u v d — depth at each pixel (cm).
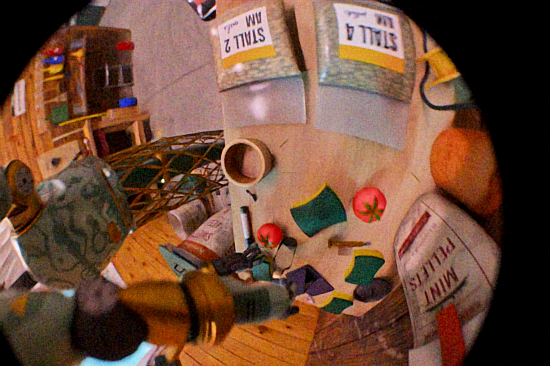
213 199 163.6
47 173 64.5
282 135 19.8
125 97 124.7
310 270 31.0
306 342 61.2
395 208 14.8
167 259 87.4
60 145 70.9
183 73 88.4
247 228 33.2
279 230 27.7
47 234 9.2
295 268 34.1
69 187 14.6
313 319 73.3
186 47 68.0
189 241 91.9
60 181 13.4
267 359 56.2
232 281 11.7
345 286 28.3
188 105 109.3
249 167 26.1
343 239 23.3
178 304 6.8
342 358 26.0
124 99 120.7
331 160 17.9
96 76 66.6
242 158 25.7
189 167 60.2
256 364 54.3
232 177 25.1
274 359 55.7
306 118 16.4
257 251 29.9
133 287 6.0
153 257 129.4
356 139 14.1
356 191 18.0
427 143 6.9
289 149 20.6
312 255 29.2
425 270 7.0
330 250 26.1
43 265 8.0
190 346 63.2
